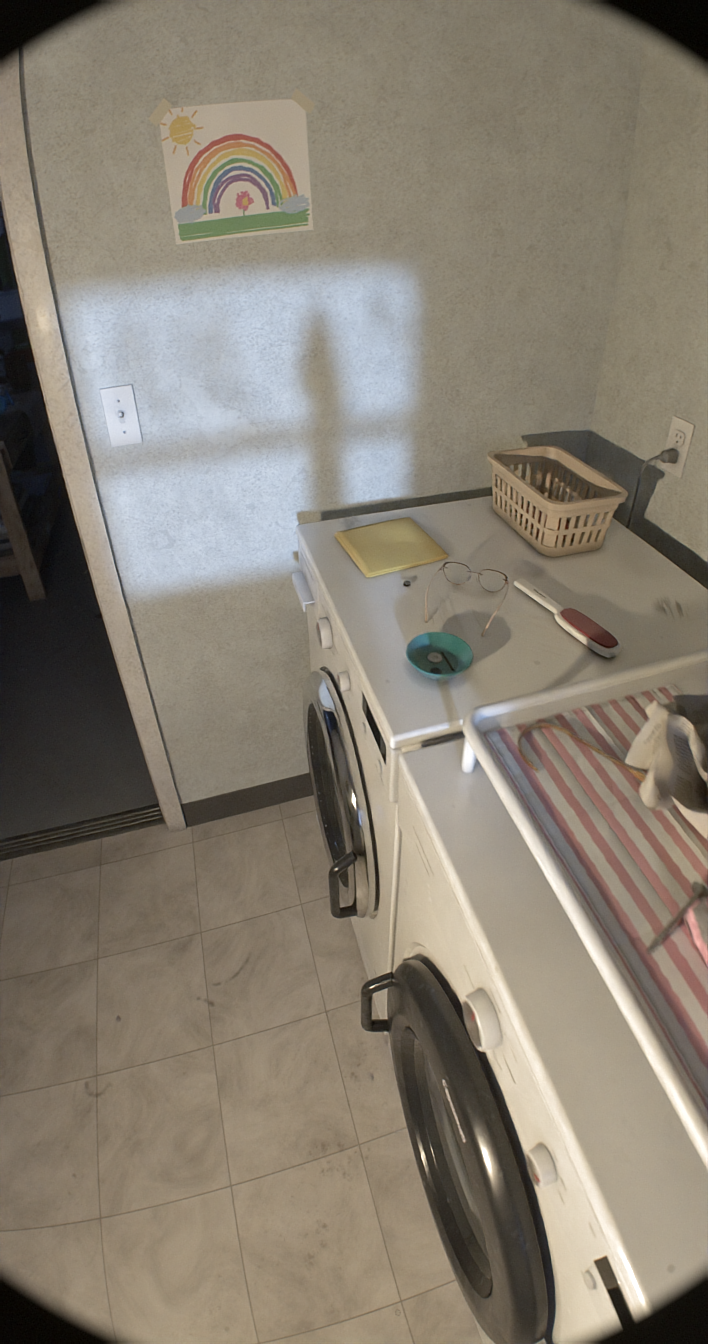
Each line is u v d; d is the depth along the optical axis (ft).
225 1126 4.142
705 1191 1.329
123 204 3.211
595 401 4.895
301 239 3.613
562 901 1.755
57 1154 3.922
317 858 5.957
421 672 2.910
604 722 2.343
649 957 1.605
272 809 6.435
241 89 3.042
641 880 1.797
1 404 9.020
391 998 3.122
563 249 4.099
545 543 3.870
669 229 3.701
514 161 3.668
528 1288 1.815
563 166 3.759
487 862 2.162
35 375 11.470
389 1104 4.263
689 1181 1.356
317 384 4.171
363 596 3.578
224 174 3.279
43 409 10.585
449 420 4.620
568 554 3.935
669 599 3.518
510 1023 1.812
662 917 1.696
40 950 5.180
